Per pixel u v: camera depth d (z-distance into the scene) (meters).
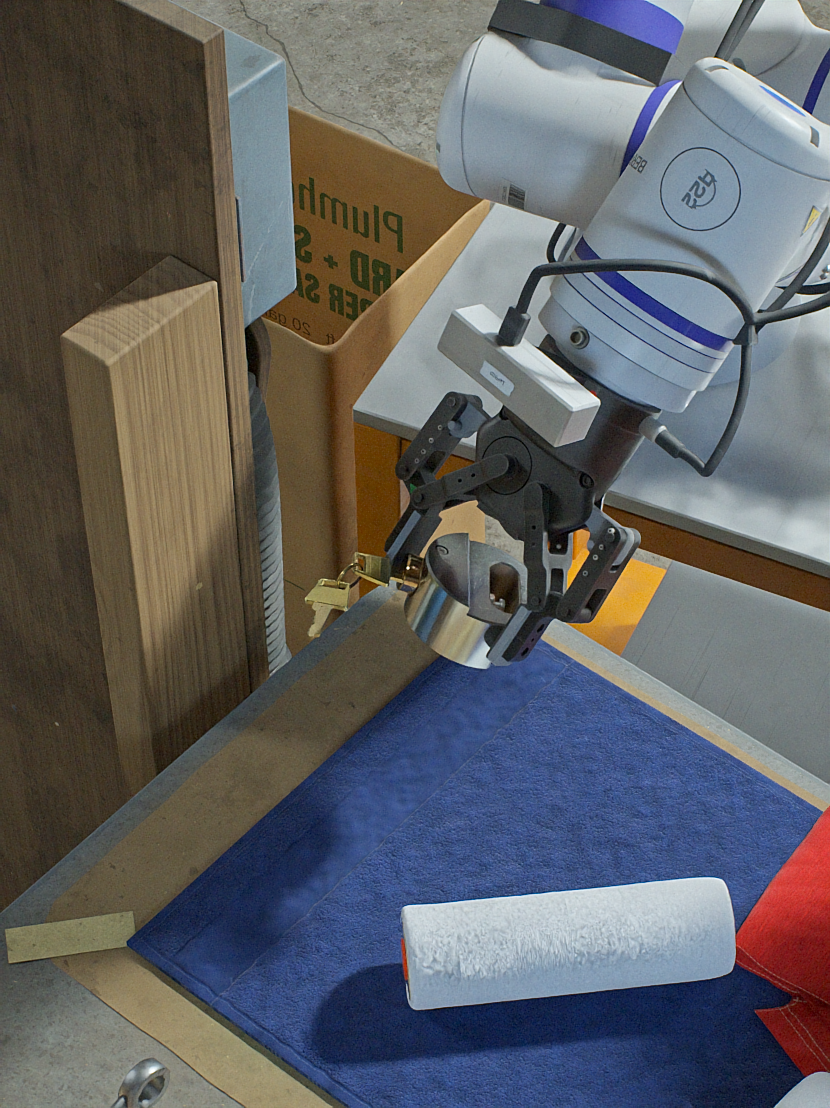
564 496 1.411
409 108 3.497
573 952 1.415
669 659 2.411
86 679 1.854
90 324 1.415
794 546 1.903
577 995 1.453
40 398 1.657
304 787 1.556
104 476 1.466
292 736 1.587
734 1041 1.431
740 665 2.405
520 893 1.502
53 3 1.389
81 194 1.482
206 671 1.634
